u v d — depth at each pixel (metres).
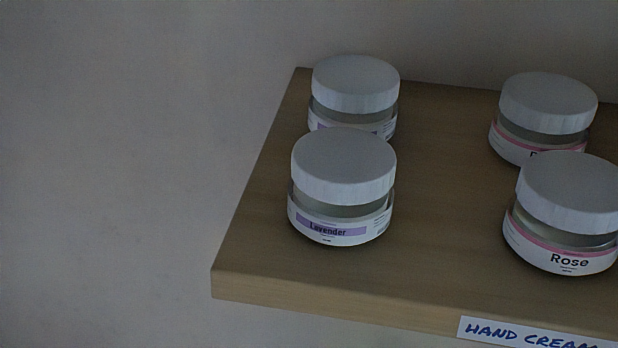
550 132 0.434
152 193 0.667
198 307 0.748
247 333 0.759
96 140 0.641
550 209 0.357
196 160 0.635
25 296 0.782
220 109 0.600
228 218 0.669
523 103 0.436
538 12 0.508
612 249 0.367
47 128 0.643
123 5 0.559
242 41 0.559
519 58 0.529
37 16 0.578
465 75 0.544
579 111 0.430
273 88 0.579
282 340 0.756
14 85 0.622
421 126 0.497
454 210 0.422
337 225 0.372
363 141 0.391
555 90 0.450
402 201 0.426
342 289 0.365
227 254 0.381
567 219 0.354
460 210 0.422
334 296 0.367
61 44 0.590
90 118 0.628
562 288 0.373
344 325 0.726
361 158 0.377
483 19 0.517
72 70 0.602
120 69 0.594
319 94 0.449
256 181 0.435
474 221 0.414
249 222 0.403
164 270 0.724
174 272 0.723
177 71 0.585
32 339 0.824
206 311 0.749
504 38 0.522
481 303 0.361
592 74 0.527
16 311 0.799
